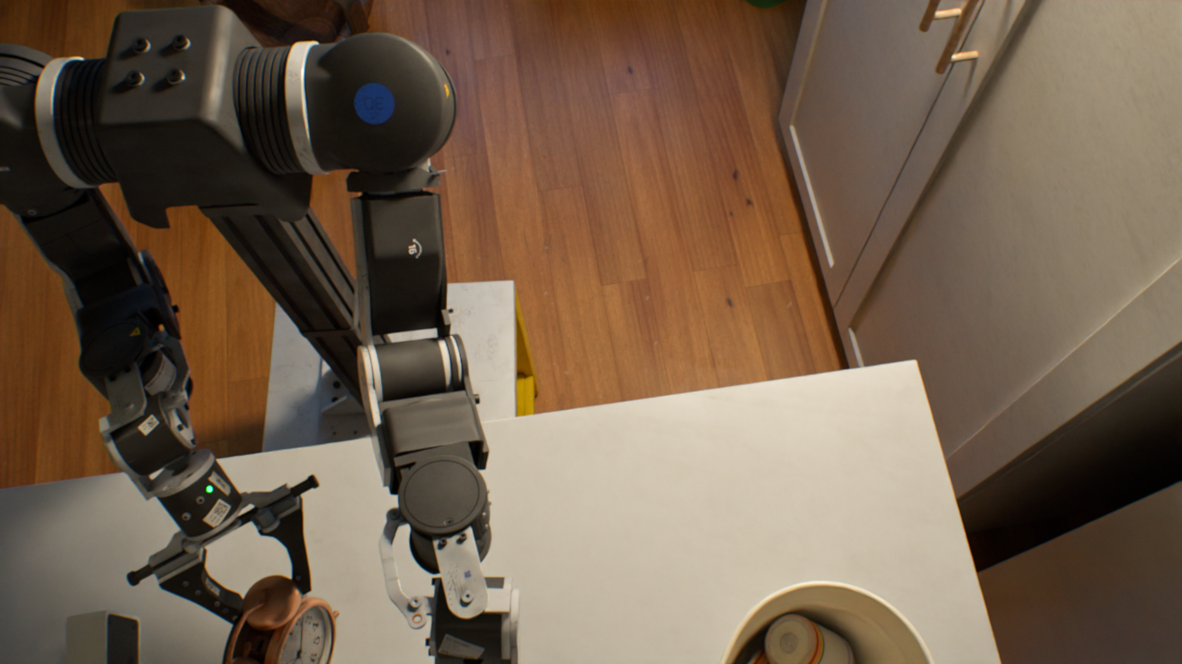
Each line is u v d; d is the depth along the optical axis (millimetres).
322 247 999
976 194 1192
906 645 814
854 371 1047
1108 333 935
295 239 911
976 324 1253
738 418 1031
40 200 779
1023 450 1158
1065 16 932
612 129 2135
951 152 1243
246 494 857
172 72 696
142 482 802
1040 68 994
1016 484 1355
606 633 949
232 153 721
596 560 977
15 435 1897
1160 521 1003
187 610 968
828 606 865
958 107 1183
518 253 2022
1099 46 885
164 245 2055
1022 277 1108
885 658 865
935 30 1229
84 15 2309
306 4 2275
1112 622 1131
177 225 2073
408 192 764
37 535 1002
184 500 798
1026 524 1774
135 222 2079
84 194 832
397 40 718
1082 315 992
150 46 711
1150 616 1048
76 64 738
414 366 782
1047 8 961
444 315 801
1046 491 1464
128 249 912
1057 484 1420
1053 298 1046
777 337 1933
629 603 960
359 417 1386
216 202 785
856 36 1519
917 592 955
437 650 660
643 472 1011
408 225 754
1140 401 1004
